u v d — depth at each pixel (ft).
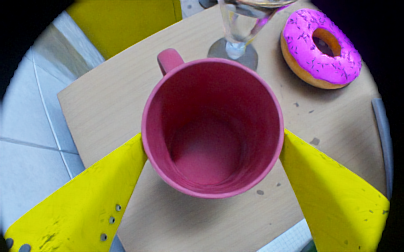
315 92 0.625
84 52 1.607
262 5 0.297
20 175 0.422
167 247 0.620
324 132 0.616
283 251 0.598
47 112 0.666
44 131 0.601
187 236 0.619
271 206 0.611
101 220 0.208
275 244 0.601
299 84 0.629
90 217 0.189
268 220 0.609
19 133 0.475
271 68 0.638
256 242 0.607
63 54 1.073
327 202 0.186
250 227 0.611
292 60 0.568
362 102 0.614
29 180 0.447
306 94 0.626
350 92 0.618
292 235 0.599
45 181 0.506
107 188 0.225
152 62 0.660
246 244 0.608
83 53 1.557
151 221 0.628
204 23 0.660
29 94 0.588
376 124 0.606
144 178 0.637
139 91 0.656
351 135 0.610
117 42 2.352
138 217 0.631
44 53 0.811
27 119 0.533
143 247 0.624
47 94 0.715
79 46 1.526
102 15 1.847
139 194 0.635
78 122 0.661
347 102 0.617
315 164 0.221
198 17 0.663
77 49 1.427
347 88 0.620
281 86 0.632
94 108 0.661
